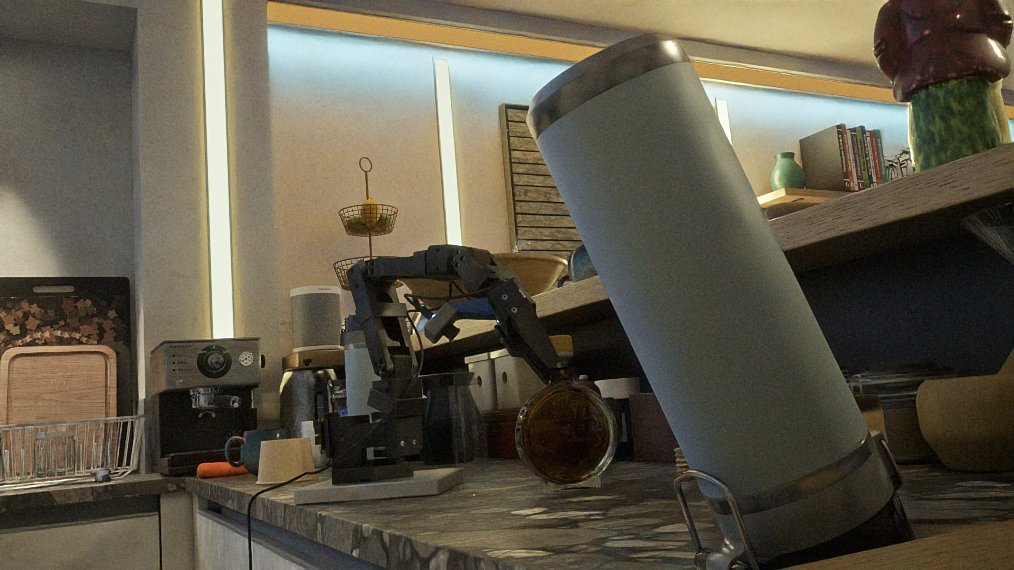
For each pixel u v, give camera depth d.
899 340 0.992
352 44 2.812
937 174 0.776
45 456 1.813
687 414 0.373
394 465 0.965
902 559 0.296
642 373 1.437
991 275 0.893
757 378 0.355
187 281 2.188
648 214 0.361
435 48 2.951
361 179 2.747
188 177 2.232
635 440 1.148
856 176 3.483
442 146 2.894
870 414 0.471
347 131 2.753
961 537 0.326
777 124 3.639
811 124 3.734
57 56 2.399
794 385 0.356
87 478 2.051
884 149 3.925
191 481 1.708
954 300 0.930
